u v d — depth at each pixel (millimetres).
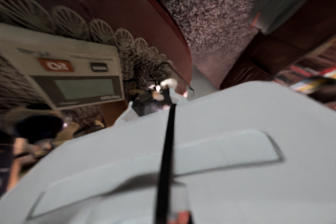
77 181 74
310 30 1424
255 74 2074
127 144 77
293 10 1338
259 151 50
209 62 1789
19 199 77
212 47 1512
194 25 1091
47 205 71
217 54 1720
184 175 51
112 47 197
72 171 79
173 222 2415
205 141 61
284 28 1556
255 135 55
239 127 57
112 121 248
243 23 1466
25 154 338
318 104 55
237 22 1390
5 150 241
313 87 1775
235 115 63
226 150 54
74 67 177
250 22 1450
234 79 2476
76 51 167
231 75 2572
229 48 1762
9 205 75
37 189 79
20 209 73
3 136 248
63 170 83
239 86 77
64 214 59
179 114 78
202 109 74
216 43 1489
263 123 55
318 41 1418
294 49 1565
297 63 1740
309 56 1534
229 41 1611
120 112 261
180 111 80
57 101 194
